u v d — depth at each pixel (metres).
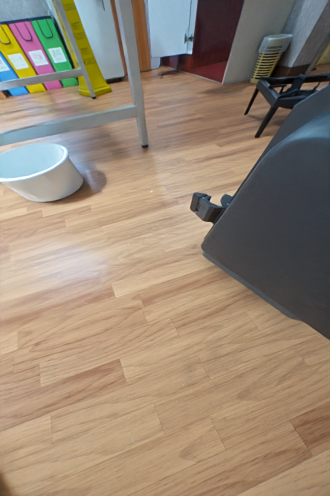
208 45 1.133
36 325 0.418
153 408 0.316
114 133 1.038
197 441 0.288
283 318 0.386
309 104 0.090
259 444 0.281
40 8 1.454
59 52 1.564
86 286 0.468
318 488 0.252
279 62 1.312
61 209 0.665
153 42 1.482
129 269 0.489
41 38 1.461
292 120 0.100
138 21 1.617
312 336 0.362
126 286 0.459
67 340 0.394
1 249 0.569
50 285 0.478
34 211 0.670
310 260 0.144
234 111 1.092
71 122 0.669
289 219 0.126
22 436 0.308
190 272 0.469
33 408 0.329
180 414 0.309
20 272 0.511
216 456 0.277
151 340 0.381
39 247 0.562
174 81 1.620
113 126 1.102
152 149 0.886
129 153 0.880
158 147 0.894
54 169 0.566
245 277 0.282
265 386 0.322
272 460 0.271
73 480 0.274
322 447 0.274
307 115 0.093
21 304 0.453
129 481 0.269
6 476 0.282
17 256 0.547
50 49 1.531
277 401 0.309
